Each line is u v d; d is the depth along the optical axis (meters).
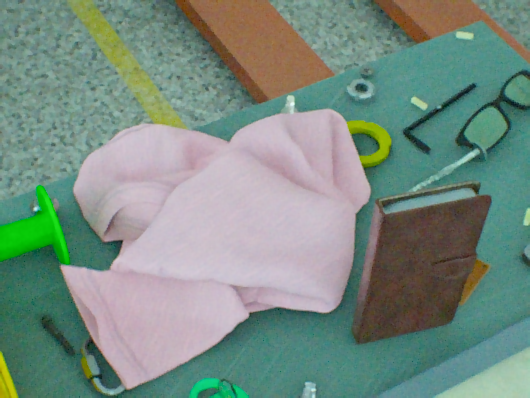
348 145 0.906
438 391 0.751
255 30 2.045
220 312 0.776
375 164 0.907
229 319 0.772
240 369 0.771
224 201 0.807
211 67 2.095
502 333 0.786
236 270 0.769
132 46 2.128
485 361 0.769
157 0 2.229
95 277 0.777
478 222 0.702
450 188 0.687
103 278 0.780
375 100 0.968
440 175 0.896
